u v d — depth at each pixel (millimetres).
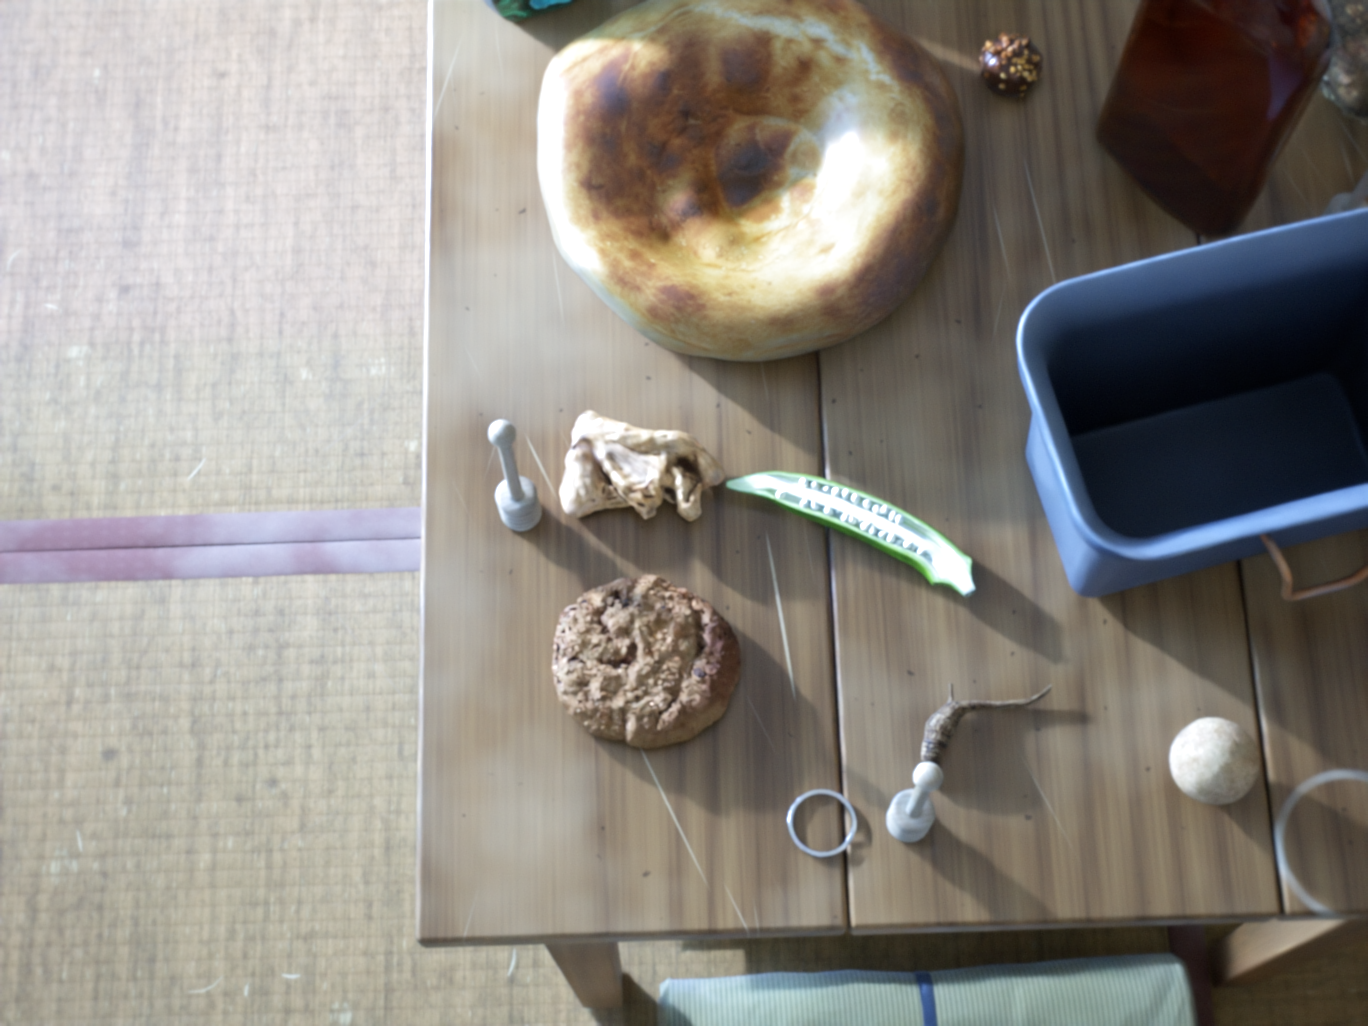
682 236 1024
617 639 966
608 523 999
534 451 1012
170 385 1788
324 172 1856
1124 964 1546
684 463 998
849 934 1624
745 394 1021
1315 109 1071
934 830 948
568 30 1092
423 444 1015
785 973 1564
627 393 1022
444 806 954
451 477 1008
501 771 959
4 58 1900
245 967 1622
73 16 1914
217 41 1903
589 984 1440
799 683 972
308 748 1680
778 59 1039
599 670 960
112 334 1805
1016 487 1003
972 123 1071
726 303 994
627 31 1046
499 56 1087
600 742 963
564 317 1036
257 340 1801
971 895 938
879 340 1030
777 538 996
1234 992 1605
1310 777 954
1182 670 972
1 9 1917
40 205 1848
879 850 945
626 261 1003
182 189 1852
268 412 1778
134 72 1893
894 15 1093
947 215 1014
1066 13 1092
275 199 1848
